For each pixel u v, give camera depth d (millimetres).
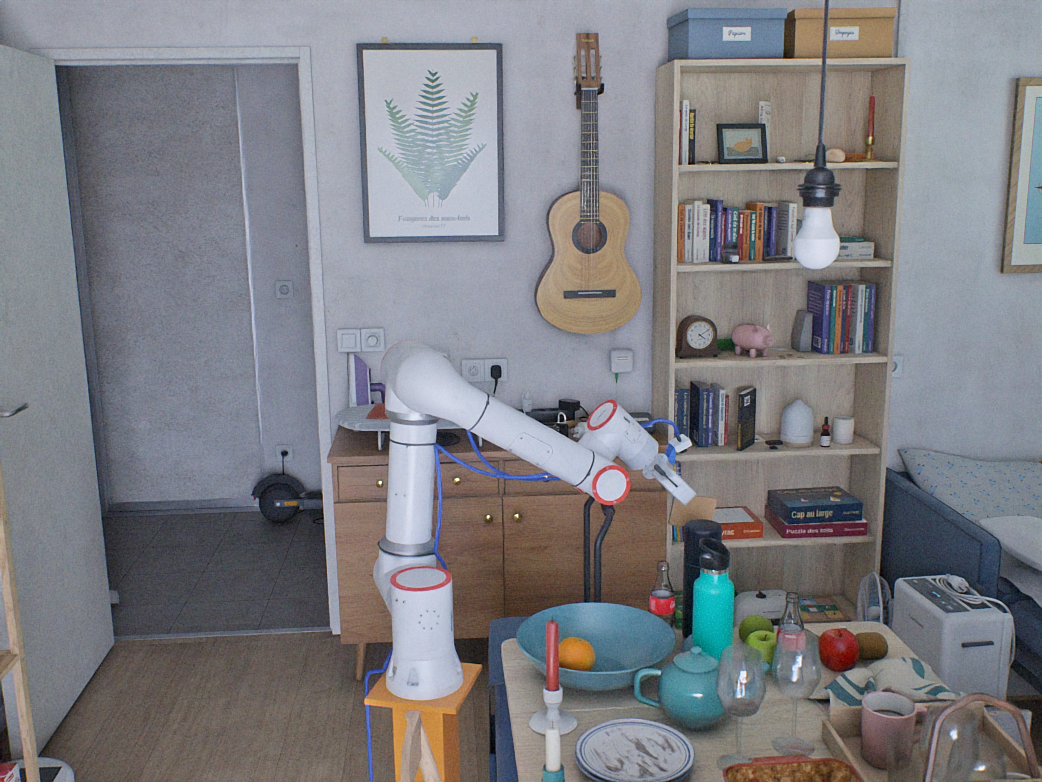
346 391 3652
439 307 3615
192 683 3482
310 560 4569
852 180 3604
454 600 3388
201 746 3098
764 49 3259
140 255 4989
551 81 3485
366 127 3463
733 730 1753
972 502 3491
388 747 3077
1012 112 3623
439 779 1690
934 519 3288
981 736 1712
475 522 3338
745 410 3529
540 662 1838
